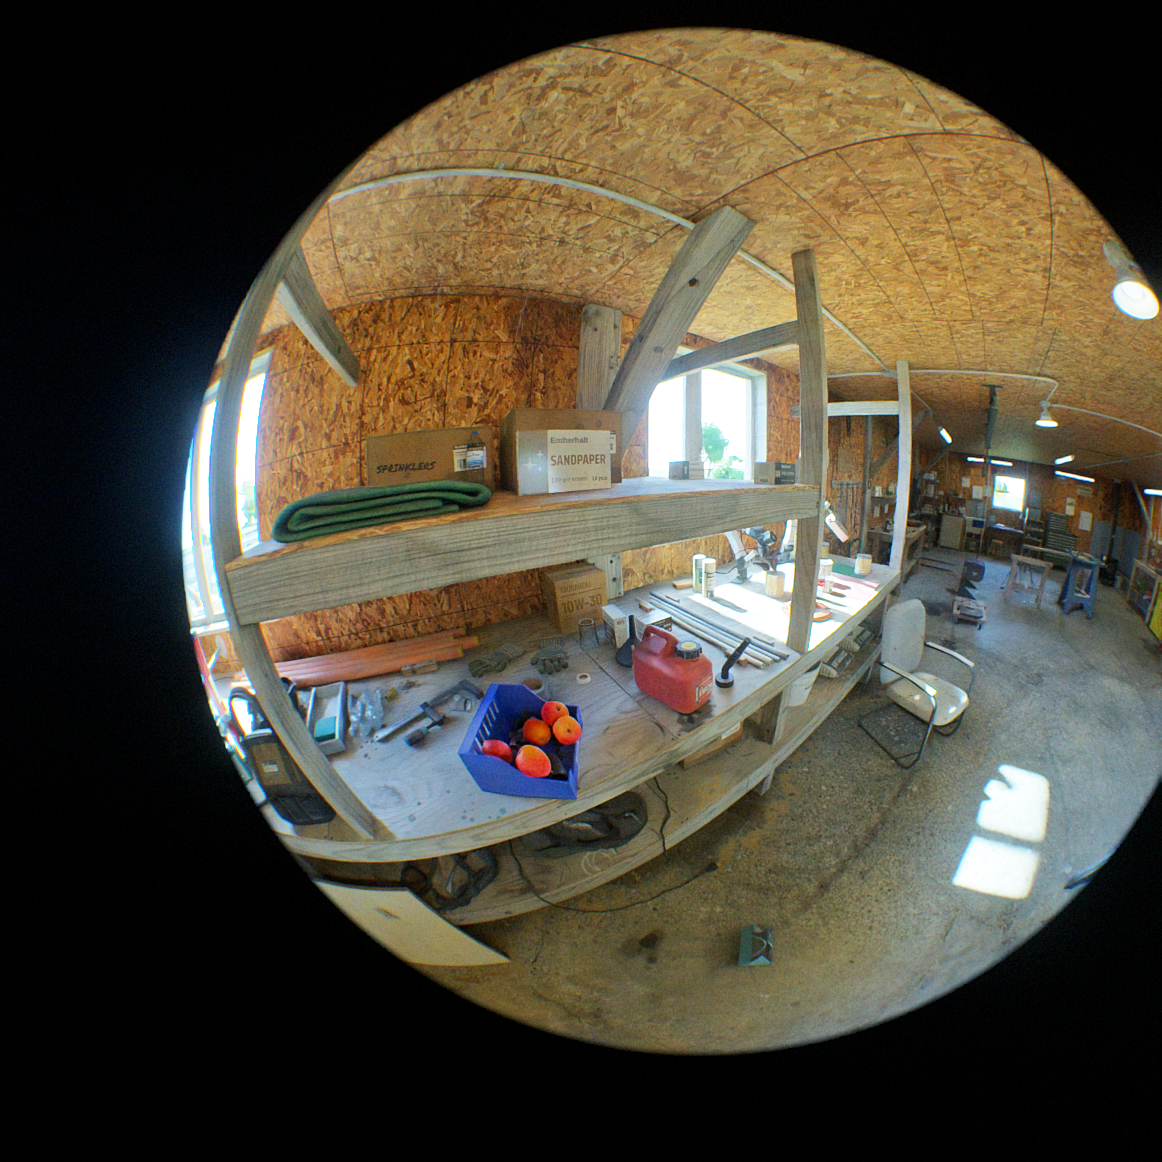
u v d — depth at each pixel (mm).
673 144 344
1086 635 1980
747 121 249
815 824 1155
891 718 1868
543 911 572
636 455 1707
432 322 832
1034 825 514
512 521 431
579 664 1070
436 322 846
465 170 218
